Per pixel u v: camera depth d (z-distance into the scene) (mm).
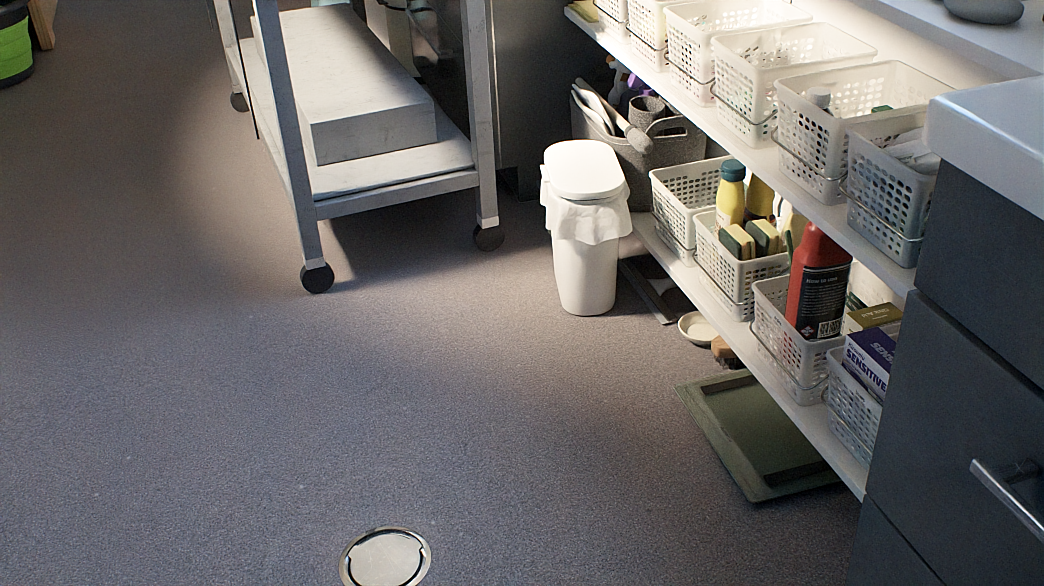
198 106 2950
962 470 767
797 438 1568
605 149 1892
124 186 2500
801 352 1518
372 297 2008
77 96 3065
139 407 1736
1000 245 681
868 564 935
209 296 2036
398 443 1630
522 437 1630
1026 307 669
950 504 791
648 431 1627
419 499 1519
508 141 2237
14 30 3096
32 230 2317
